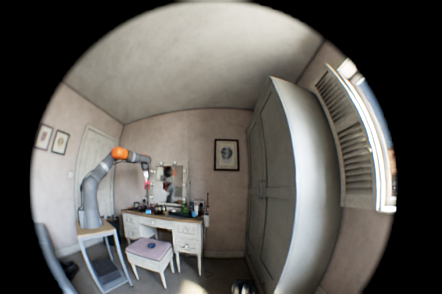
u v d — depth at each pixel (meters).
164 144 1.586
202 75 0.897
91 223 0.469
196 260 1.357
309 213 0.455
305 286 0.410
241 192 1.491
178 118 1.601
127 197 1.580
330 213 0.441
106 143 1.312
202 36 0.355
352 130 0.224
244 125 1.538
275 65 0.589
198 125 1.574
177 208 1.400
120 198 1.589
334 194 0.445
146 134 1.620
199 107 1.562
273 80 0.510
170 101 1.338
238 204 1.485
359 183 0.234
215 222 1.488
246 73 0.819
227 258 1.433
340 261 0.297
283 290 0.427
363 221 0.203
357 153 0.228
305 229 0.451
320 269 0.412
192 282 0.890
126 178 1.599
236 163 1.504
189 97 1.301
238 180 1.502
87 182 0.472
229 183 1.506
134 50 0.310
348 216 0.359
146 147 1.604
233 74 0.865
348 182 0.332
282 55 0.420
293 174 0.506
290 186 0.537
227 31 0.291
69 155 0.560
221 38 0.380
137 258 0.723
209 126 1.564
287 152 0.554
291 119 0.487
